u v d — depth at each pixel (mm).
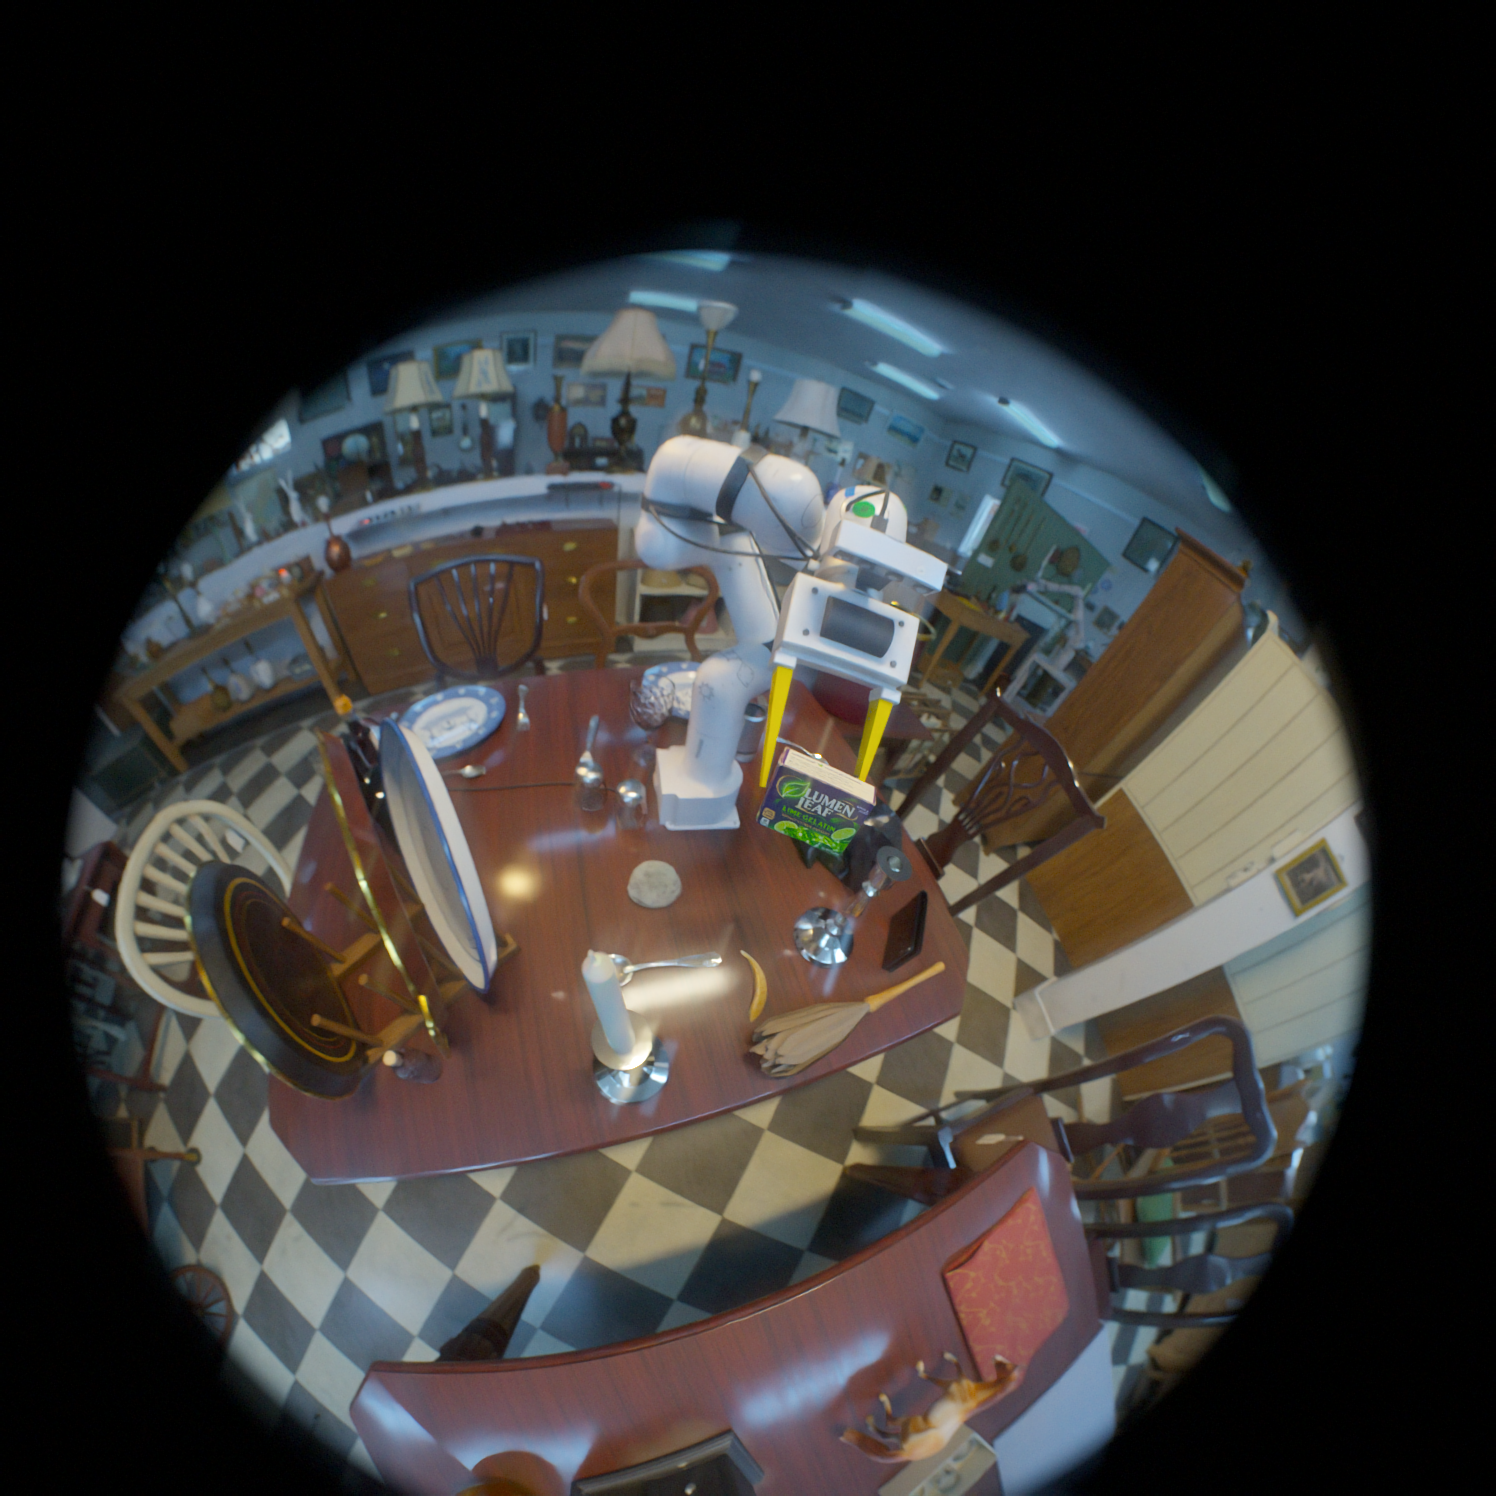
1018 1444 205
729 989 545
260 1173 673
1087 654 3330
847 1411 277
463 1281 748
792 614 267
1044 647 2948
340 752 229
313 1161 314
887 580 236
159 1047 662
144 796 1058
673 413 3268
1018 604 2428
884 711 312
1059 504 2783
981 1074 1337
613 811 652
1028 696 3410
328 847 519
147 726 822
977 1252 388
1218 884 893
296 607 1060
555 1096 439
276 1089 336
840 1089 1237
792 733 842
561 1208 928
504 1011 473
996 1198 448
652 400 3013
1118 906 1400
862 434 3804
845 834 336
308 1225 664
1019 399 1537
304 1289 545
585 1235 903
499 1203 894
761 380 2906
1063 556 1980
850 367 2581
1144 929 1273
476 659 1014
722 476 249
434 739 661
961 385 1882
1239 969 814
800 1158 1113
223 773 1304
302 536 926
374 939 455
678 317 1785
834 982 577
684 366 2585
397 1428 160
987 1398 202
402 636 1551
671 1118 453
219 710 1265
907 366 1961
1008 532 1855
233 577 815
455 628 1669
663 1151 1063
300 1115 334
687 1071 484
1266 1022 676
